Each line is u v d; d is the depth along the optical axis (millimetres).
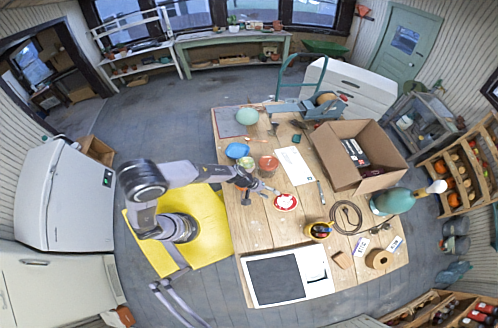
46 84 1964
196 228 799
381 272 505
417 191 457
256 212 706
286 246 622
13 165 794
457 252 757
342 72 1239
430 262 978
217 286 1136
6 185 666
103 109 2418
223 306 1017
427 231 1211
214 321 907
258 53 2567
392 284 954
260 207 717
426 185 1506
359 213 669
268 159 686
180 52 2103
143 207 337
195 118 2134
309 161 826
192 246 788
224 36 1923
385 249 567
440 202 1364
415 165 1635
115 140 2014
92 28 1422
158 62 2325
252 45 2599
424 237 1181
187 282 1153
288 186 762
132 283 1106
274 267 539
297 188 755
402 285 909
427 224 1256
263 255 569
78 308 377
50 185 806
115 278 1055
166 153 1864
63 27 838
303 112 949
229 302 1042
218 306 1016
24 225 593
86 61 1725
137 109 2321
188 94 2435
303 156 842
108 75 2425
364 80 1180
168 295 1065
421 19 634
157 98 2431
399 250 550
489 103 529
